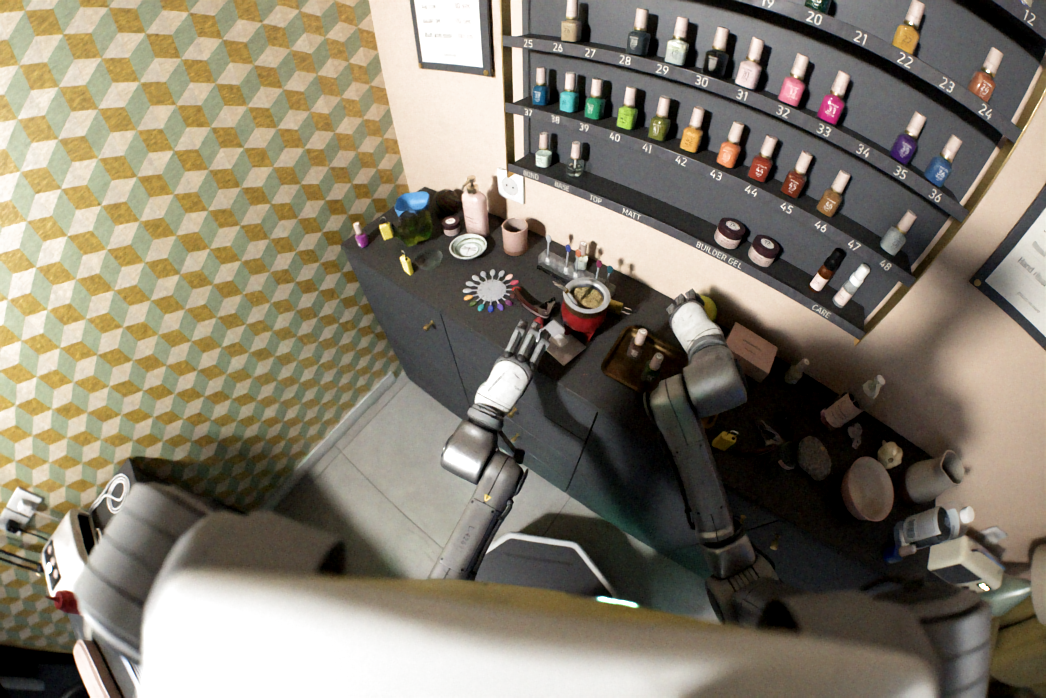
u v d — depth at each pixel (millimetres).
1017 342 315
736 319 759
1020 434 358
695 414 473
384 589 109
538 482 1418
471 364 949
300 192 865
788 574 684
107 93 336
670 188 638
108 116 362
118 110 374
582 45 462
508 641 83
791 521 532
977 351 388
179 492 155
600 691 73
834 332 607
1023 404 337
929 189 286
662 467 696
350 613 85
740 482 584
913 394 538
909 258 408
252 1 472
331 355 1266
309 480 1386
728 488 587
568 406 764
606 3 450
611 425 704
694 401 451
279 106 682
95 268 466
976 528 529
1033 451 337
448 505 1358
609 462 842
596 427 752
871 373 592
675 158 514
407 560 1224
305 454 1359
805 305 527
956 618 84
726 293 733
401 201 1030
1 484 294
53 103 248
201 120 543
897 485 537
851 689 60
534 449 1139
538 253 925
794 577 676
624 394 694
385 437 1519
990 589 405
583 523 1319
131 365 617
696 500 467
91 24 232
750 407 671
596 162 697
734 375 425
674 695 71
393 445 1499
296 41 615
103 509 554
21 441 354
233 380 931
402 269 896
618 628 93
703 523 462
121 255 513
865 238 419
